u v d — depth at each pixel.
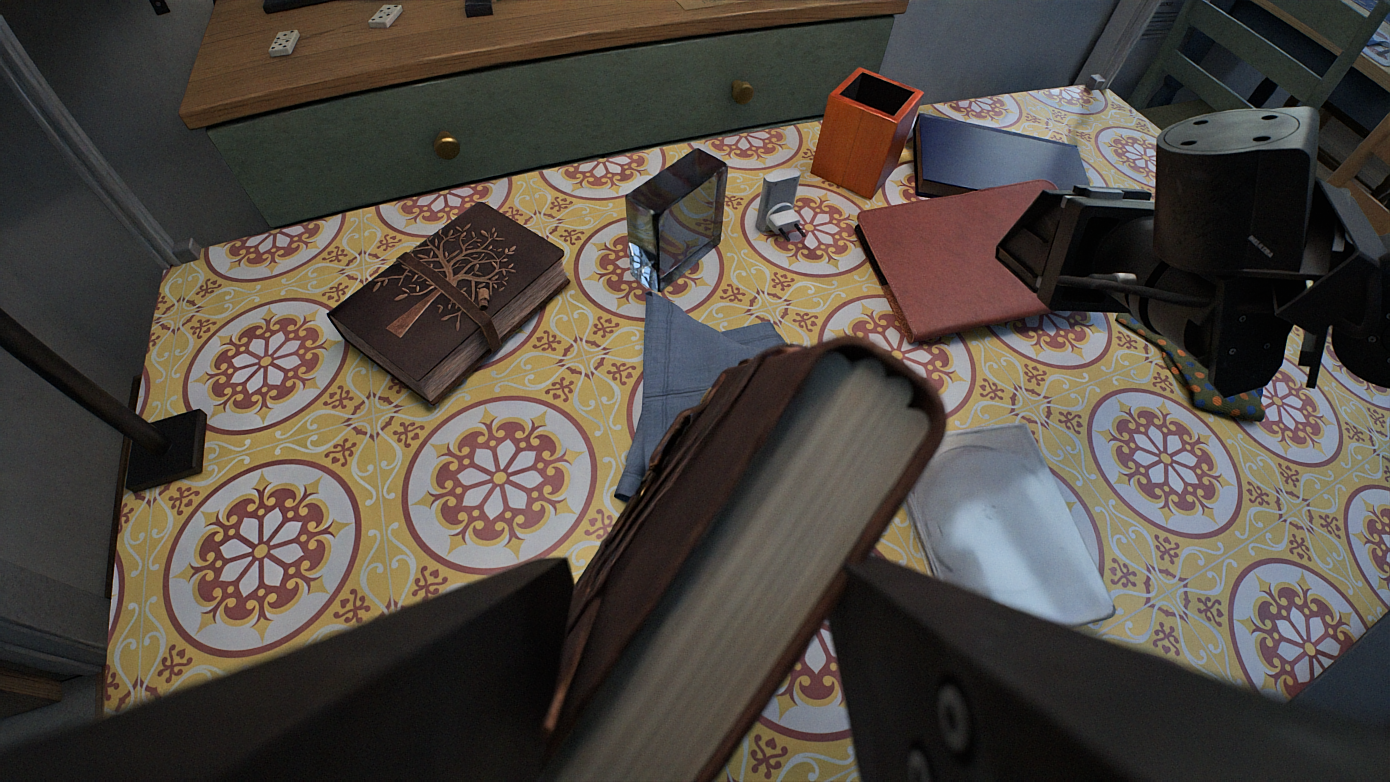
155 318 0.505
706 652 0.097
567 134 0.745
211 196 0.965
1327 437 0.518
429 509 0.426
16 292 0.888
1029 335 0.562
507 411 0.477
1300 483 0.487
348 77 0.578
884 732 0.074
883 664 0.075
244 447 0.441
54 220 0.860
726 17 0.693
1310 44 1.151
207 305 0.517
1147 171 0.745
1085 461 0.486
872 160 0.621
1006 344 0.553
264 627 0.369
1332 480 0.491
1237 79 1.936
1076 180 0.671
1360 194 0.933
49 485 0.871
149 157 0.865
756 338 0.533
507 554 0.412
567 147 0.761
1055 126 0.787
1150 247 0.307
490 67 0.642
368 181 0.685
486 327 0.473
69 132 0.404
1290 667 0.395
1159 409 0.522
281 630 0.369
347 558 0.401
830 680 0.379
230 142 0.578
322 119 0.603
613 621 0.113
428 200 0.614
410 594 0.391
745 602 0.097
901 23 1.254
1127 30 0.793
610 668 0.093
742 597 0.098
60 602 0.812
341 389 0.477
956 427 0.497
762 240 0.609
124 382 1.147
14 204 0.805
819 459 0.098
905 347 0.542
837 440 0.098
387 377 0.487
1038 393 0.523
